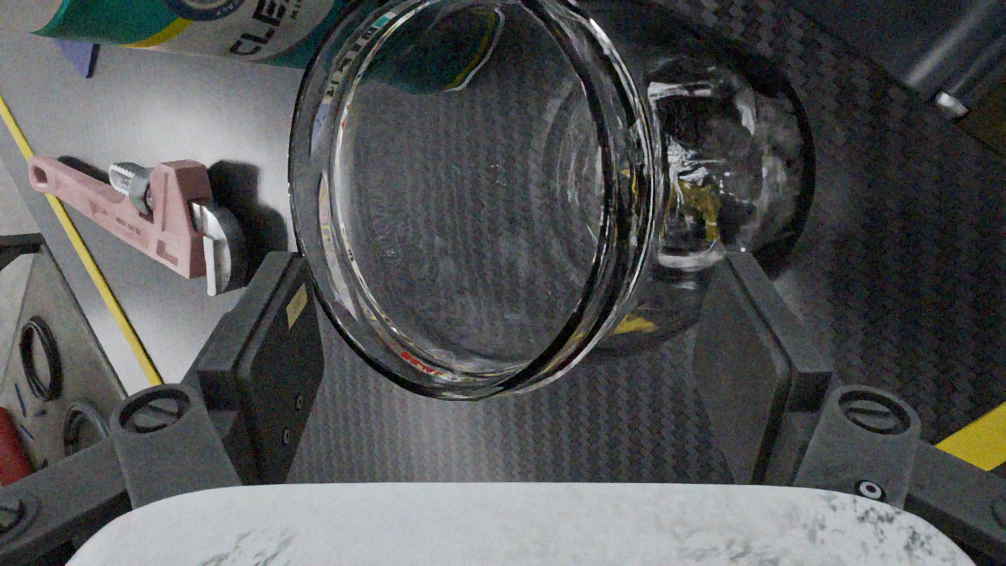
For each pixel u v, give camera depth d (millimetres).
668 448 236
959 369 181
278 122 343
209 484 84
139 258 452
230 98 365
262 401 108
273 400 114
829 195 195
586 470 258
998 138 121
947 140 176
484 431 287
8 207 3350
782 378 103
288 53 205
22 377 2463
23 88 530
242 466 105
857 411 97
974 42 110
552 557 65
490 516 71
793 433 102
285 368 120
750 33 202
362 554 66
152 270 444
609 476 252
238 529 69
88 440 2172
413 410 312
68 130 492
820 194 196
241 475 105
